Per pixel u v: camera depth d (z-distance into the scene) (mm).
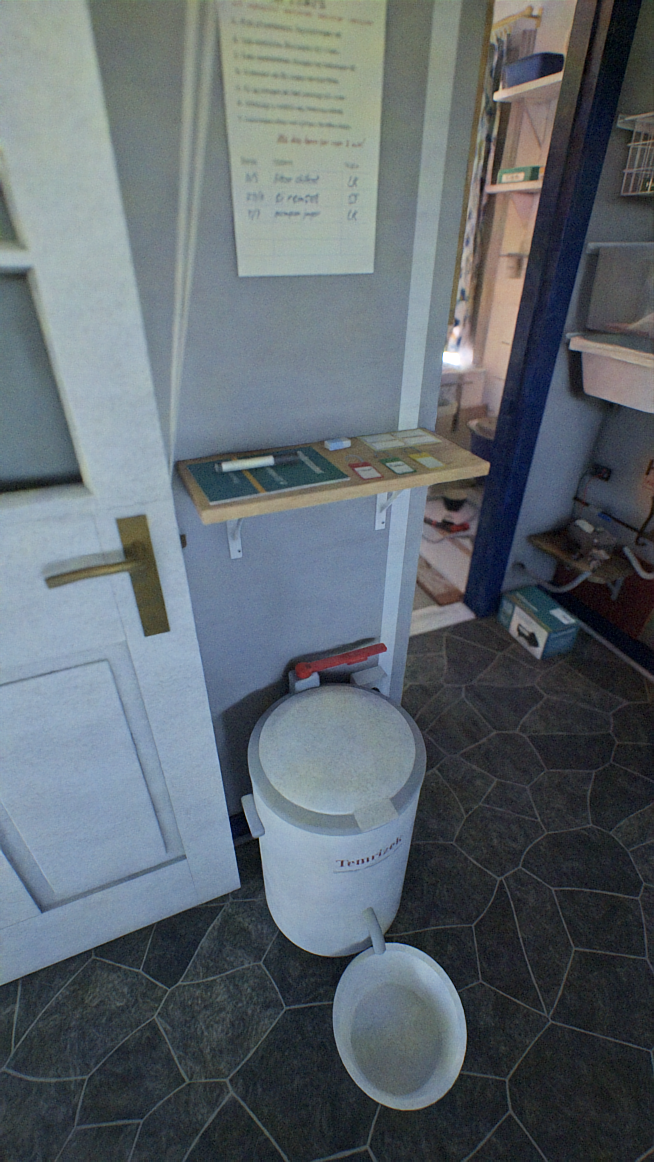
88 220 527
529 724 1771
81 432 627
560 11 1805
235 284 735
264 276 744
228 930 1248
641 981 1165
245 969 1182
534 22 1904
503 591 2235
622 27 1253
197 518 901
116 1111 991
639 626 1952
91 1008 1122
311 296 782
